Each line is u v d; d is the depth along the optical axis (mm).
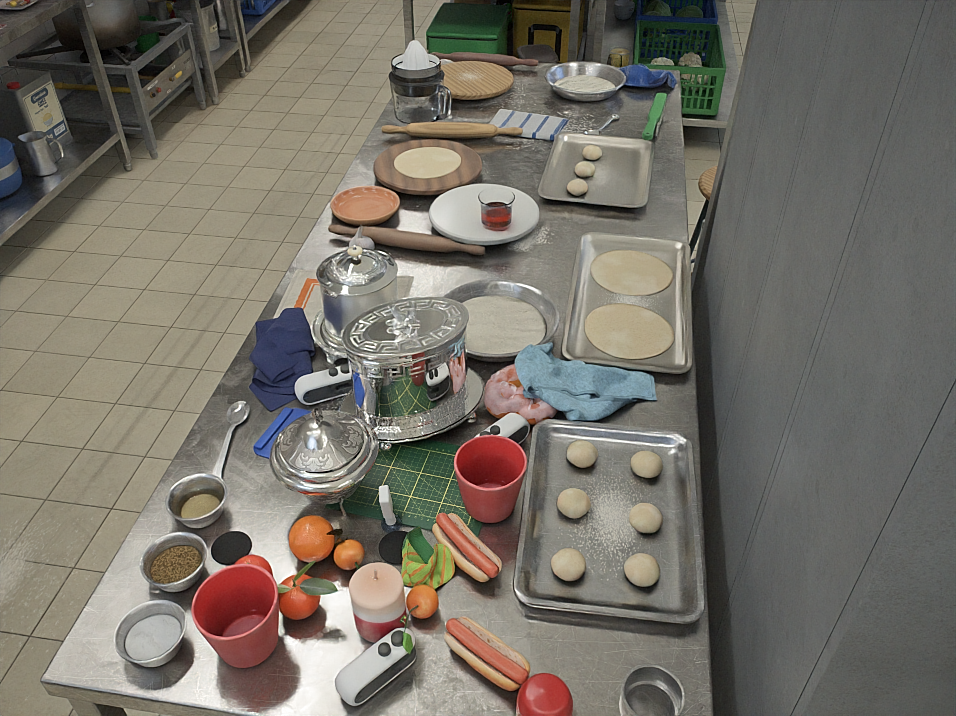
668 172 2091
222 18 4659
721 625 1266
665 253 1802
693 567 1162
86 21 3406
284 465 1170
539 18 4166
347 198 1971
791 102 1157
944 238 600
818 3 1059
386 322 1302
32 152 3323
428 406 1340
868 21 838
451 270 1761
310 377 1429
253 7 4896
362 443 1195
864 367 742
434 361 1292
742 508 1202
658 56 4248
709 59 4215
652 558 1163
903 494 626
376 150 2190
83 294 3101
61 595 2105
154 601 1100
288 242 3374
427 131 2218
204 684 1053
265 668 1069
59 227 3467
